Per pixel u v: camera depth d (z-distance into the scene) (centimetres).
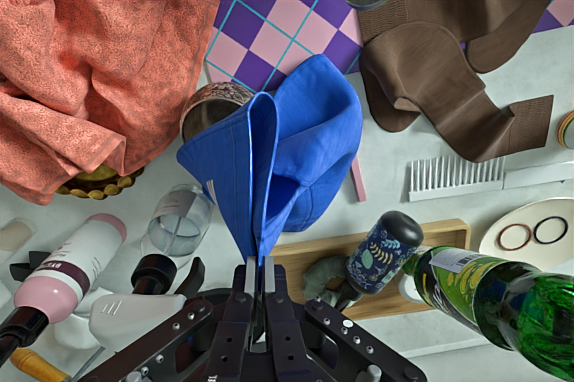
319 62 30.7
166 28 29.8
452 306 25.5
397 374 11.8
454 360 42.7
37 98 25.9
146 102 31.0
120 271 42.8
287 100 31.7
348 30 30.9
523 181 38.8
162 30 29.8
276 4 29.7
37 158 30.0
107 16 24.7
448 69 33.0
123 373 11.3
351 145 30.0
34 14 22.7
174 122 32.1
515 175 38.4
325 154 28.2
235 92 27.4
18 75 24.1
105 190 35.4
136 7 25.8
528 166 38.6
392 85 29.5
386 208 40.3
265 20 30.2
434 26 30.7
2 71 24.1
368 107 34.6
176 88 31.3
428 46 31.4
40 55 23.9
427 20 30.7
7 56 23.2
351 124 29.4
